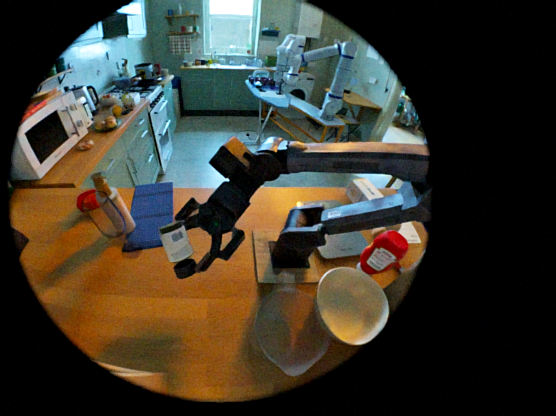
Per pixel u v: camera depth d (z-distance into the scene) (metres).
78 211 0.601
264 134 3.103
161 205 0.628
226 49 3.279
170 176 2.214
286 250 0.426
